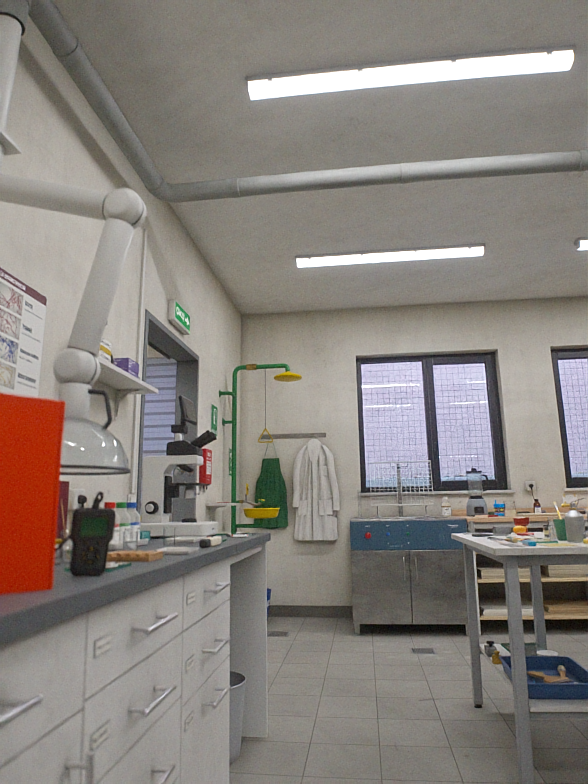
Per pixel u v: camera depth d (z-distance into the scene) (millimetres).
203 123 2789
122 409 2713
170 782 1202
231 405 5050
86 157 2425
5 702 657
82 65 2008
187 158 3075
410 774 1991
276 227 3874
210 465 4078
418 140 2944
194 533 2148
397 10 2138
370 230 3933
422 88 2563
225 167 3167
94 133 2508
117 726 965
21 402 865
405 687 2971
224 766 1652
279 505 5142
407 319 5417
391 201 3552
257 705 2381
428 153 3057
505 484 5075
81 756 839
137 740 1053
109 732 930
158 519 2234
